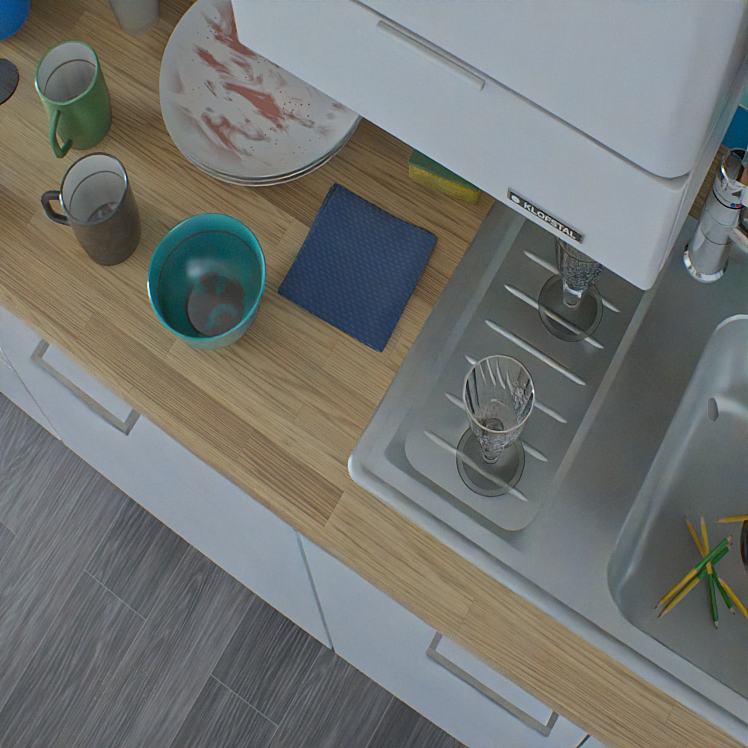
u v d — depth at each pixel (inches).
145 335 52.09
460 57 35.75
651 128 32.77
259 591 75.87
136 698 80.21
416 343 51.83
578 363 51.81
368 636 64.17
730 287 52.98
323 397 51.00
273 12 40.20
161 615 82.58
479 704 60.28
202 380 51.28
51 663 81.02
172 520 75.99
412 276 52.80
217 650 81.67
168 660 81.32
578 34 31.68
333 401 50.94
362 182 55.11
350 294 52.65
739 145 55.20
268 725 79.66
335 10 37.86
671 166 33.76
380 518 48.95
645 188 35.04
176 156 55.67
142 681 80.69
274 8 39.96
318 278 52.94
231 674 81.02
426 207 54.60
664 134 32.64
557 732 54.38
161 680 80.75
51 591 83.08
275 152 54.18
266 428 50.44
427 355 51.67
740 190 47.08
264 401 50.92
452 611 47.44
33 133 56.23
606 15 30.42
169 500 70.60
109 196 53.97
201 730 79.44
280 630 82.29
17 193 54.92
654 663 46.47
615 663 46.58
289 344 51.95
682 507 55.47
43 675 80.66
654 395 50.96
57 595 82.98
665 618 53.41
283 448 50.10
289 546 58.31
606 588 47.70
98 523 85.15
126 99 56.95
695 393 55.52
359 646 68.53
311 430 50.42
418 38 36.41
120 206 50.32
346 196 54.49
